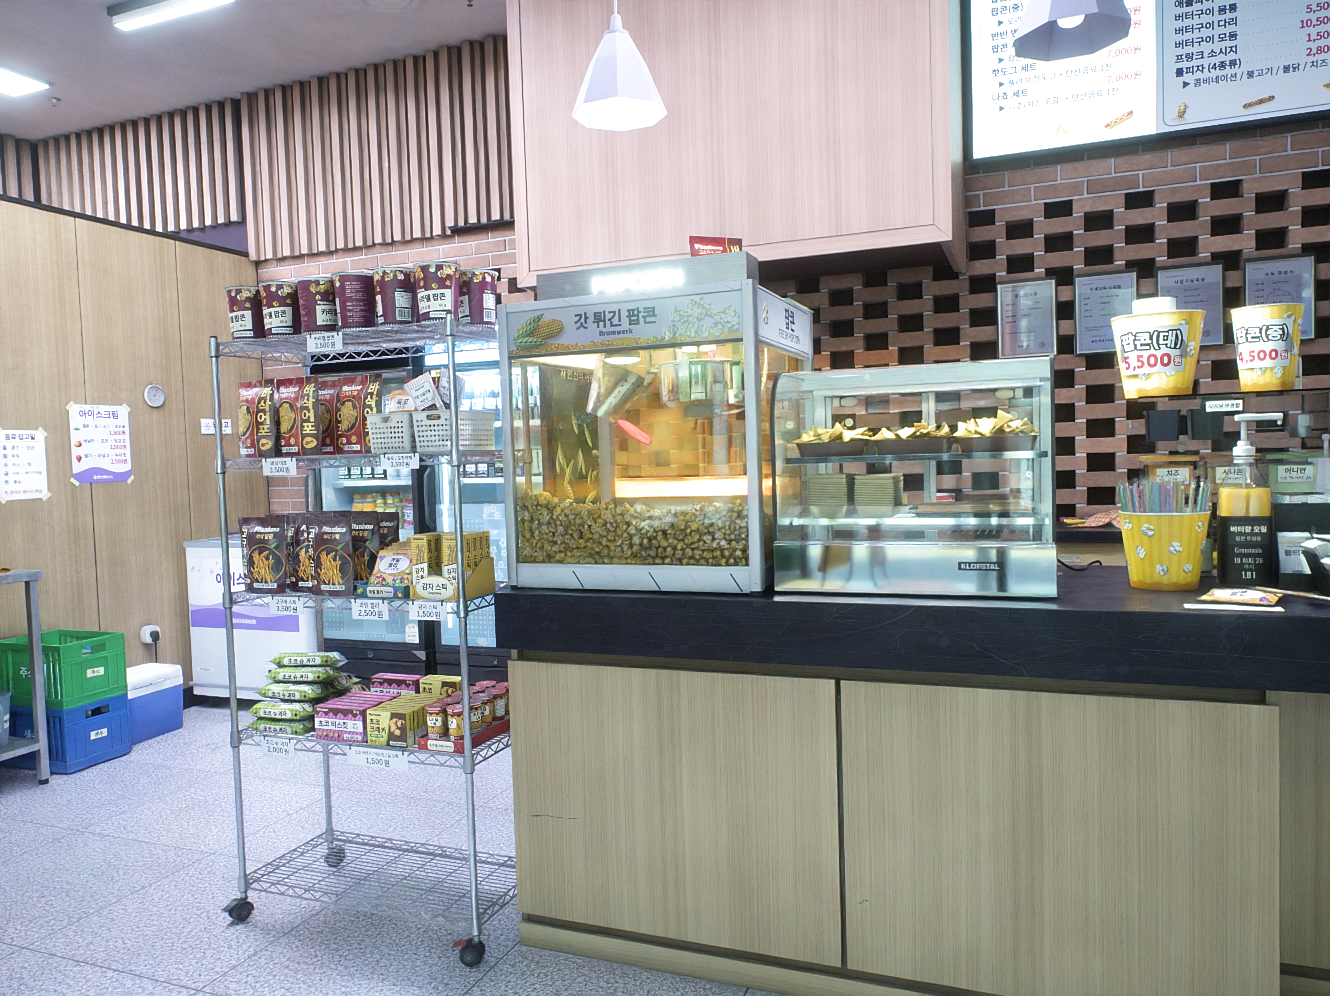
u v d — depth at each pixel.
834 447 2.204
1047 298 3.840
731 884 2.173
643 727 2.233
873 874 2.049
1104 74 3.676
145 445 4.690
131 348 4.625
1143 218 3.710
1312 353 3.527
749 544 2.142
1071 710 1.882
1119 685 1.889
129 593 4.598
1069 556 3.481
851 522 2.238
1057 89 3.741
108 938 2.504
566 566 2.322
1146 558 2.051
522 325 2.333
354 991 2.215
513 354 2.347
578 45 3.805
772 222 3.552
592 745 2.286
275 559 2.529
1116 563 3.424
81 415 4.377
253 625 4.678
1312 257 3.494
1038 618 1.876
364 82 4.996
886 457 2.145
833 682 2.057
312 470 2.847
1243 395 2.120
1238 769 1.779
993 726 1.939
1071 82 3.721
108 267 4.516
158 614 4.748
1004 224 3.899
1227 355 3.631
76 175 5.809
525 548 2.395
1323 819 2.007
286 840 3.119
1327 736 1.995
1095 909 1.886
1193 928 1.823
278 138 5.193
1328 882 2.010
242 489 5.257
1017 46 2.177
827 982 2.105
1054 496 1.948
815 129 3.473
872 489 2.233
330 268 5.185
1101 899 1.881
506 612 2.332
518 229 3.949
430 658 4.409
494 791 3.514
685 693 2.188
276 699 2.618
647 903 2.255
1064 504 3.958
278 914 2.607
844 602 2.022
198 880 2.838
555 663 2.312
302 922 2.557
